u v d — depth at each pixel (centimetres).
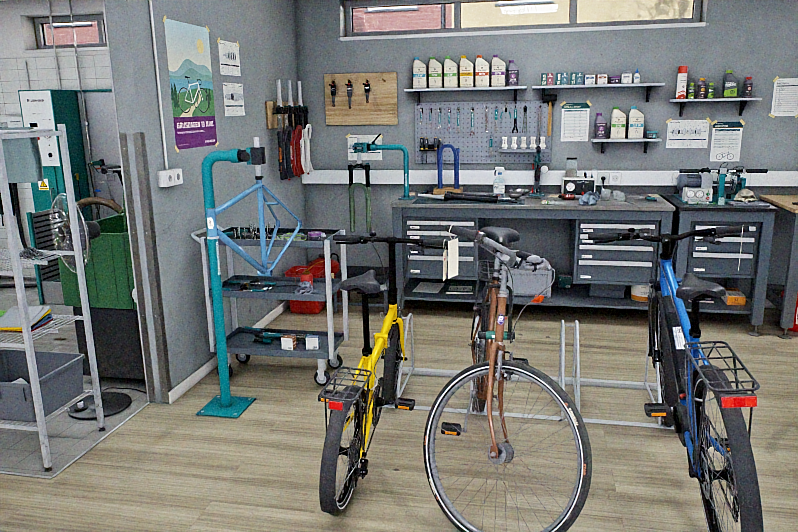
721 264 455.2
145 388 388.3
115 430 338.6
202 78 393.4
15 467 304.2
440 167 523.4
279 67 511.5
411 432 330.9
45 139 576.2
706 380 202.4
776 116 487.2
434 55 526.8
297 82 536.5
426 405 360.4
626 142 512.6
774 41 476.2
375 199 564.3
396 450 313.9
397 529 255.2
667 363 297.0
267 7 485.4
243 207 455.2
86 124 597.5
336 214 574.6
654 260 463.5
